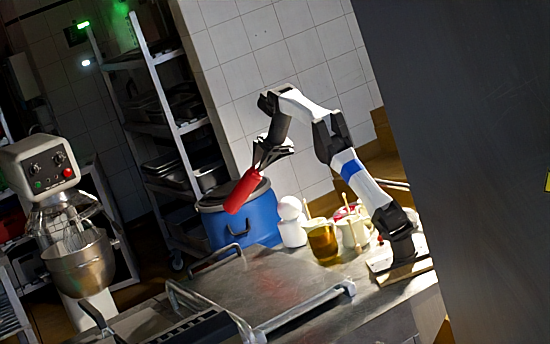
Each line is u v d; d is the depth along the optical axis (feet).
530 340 5.041
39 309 20.065
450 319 5.779
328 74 16.191
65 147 13.620
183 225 18.198
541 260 4.657
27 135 27.738
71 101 22.791
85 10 22.741
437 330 7.824
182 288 8.152
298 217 9.185
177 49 15.714
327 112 8.120
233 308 7.927
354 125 16.507
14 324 13.673
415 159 5.381
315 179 16.249
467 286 5.431
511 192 4.662
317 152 8.156
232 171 15.870
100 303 15.310
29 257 21.228
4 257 13.165
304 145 16.098
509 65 4.264
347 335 6.958
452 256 5.450
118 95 23.312
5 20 23.674
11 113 28.997
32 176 13.409
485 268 5.174
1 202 28.375
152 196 18.983
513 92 4.321
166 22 18.796
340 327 7.091
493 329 5.356
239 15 15.360
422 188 5.444
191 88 17.512
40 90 23.071
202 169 16.815
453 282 5.561
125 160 23.541
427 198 5.439
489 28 4.282
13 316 14.079
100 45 22.992
